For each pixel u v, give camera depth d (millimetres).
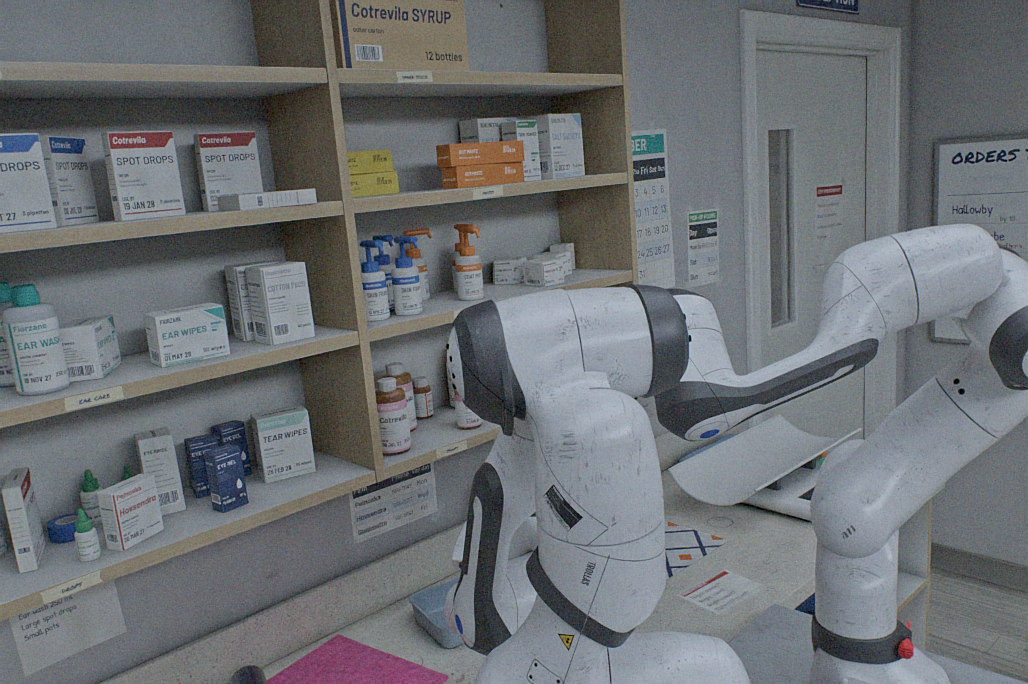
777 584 1673
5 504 1110
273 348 1280
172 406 1384
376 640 1588
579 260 1943
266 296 1290
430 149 1691
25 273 1218
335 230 1357
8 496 1110
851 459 1129
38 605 1079
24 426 1236
